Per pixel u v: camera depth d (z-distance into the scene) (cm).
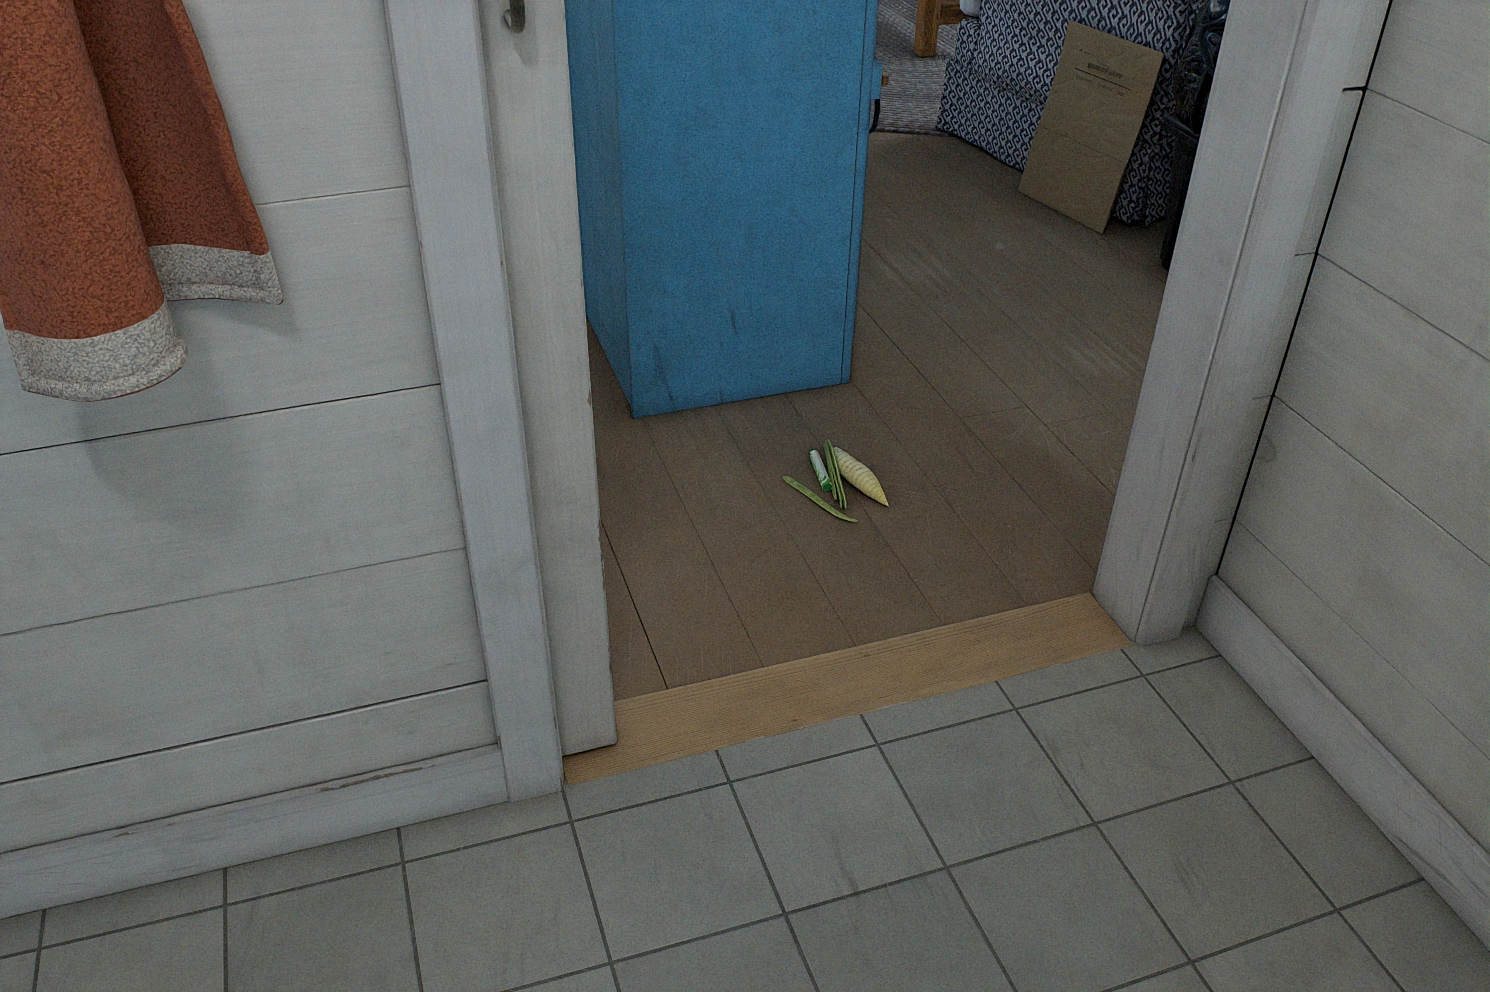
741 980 129.2
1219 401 147.8
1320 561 149.9
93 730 124.2
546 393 122.3
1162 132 280.3
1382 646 142.2
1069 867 141.4
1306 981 129.2
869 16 189.9
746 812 147.7
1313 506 149.4
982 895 138.2
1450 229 122.2
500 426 117.1
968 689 165.0
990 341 244.8
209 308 102.9
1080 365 237.5
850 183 206.1
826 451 209.2
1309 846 143.8
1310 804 149.0
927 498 201.2
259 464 112.9
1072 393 228.8
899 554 189.1
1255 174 131.6
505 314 110.4
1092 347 243.4
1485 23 113.6
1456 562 129.4
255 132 95.9
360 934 133.0
